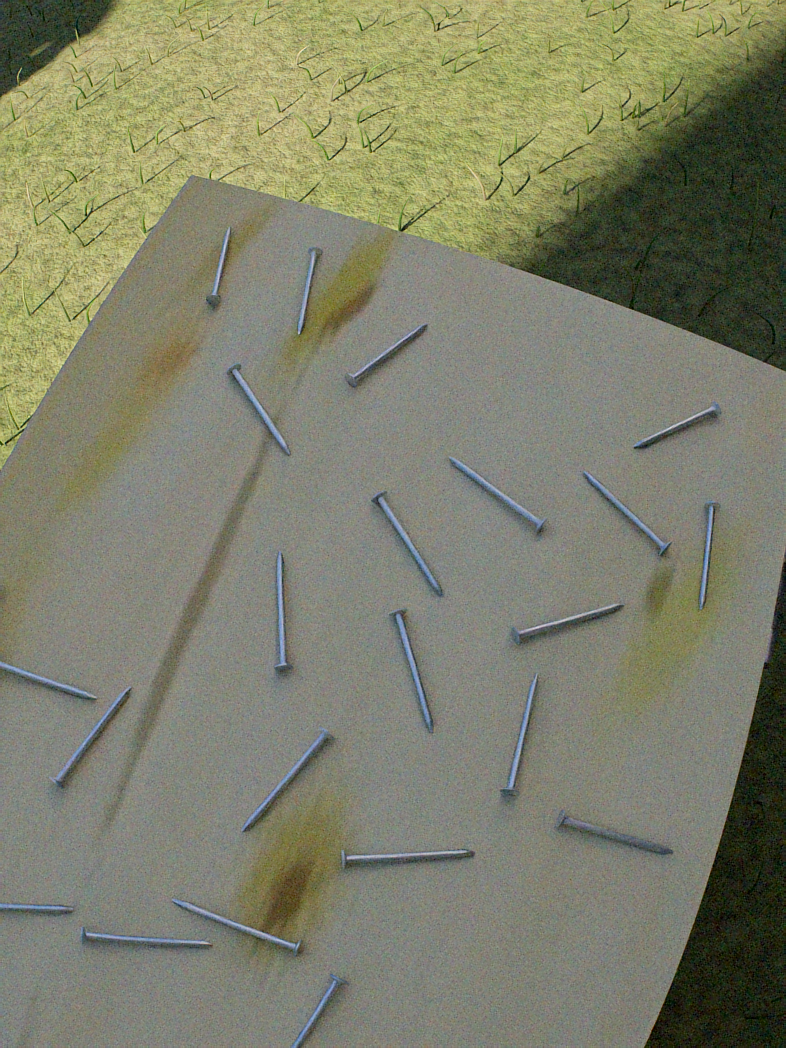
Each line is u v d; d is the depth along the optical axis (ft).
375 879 0.977
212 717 1.045
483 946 0.949
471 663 1.091
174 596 1.104
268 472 1.182
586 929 0.960
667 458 1.227
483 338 1.290
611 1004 0.919
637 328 1.318
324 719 1.053
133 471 1.171
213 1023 0.890
